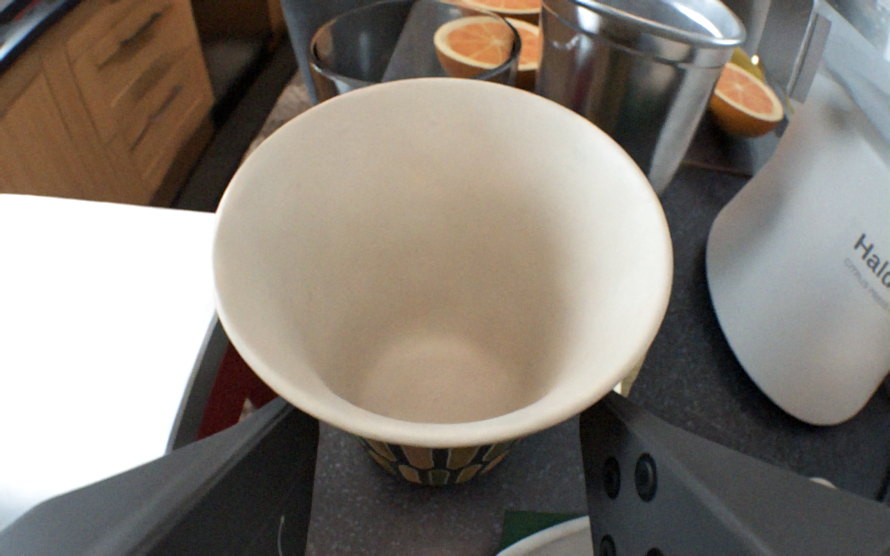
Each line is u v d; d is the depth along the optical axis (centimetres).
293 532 7.4
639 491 6.1
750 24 36.0
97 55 89.3
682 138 14.9
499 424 6.6
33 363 13.4
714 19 14.2
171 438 12.5
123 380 13.4
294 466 7.9
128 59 104.1
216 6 142.9
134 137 116.1
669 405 17.5
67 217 18.2
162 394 13.3
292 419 8.1
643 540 5.7
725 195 25.0
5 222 18.2
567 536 12.0
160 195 142.5
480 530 14.9
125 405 12.9
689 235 23.0
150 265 16.4
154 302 15.4
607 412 7.8
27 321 14.5
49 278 15.9
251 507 6.0
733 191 25.3
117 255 16.7
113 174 109.0
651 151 15.2
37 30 61.3
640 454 6.3
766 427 16.4
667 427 6.5
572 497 15.5
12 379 12.8
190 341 14.5
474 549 14.4
